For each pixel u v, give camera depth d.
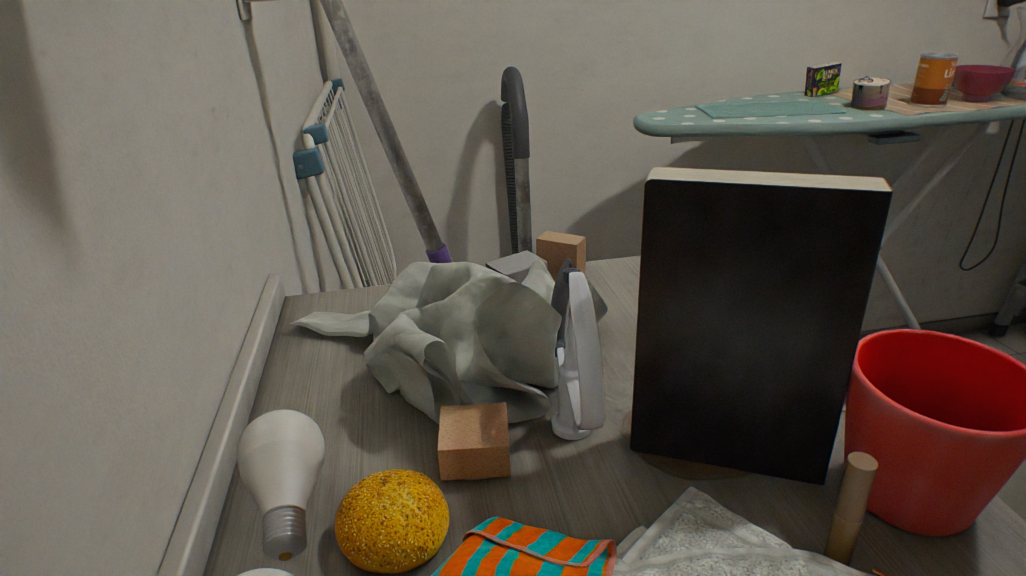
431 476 0.459
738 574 0.333
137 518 0.346
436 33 1.520
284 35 1.034
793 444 0.426
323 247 1.209
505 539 0.386
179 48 0.507
